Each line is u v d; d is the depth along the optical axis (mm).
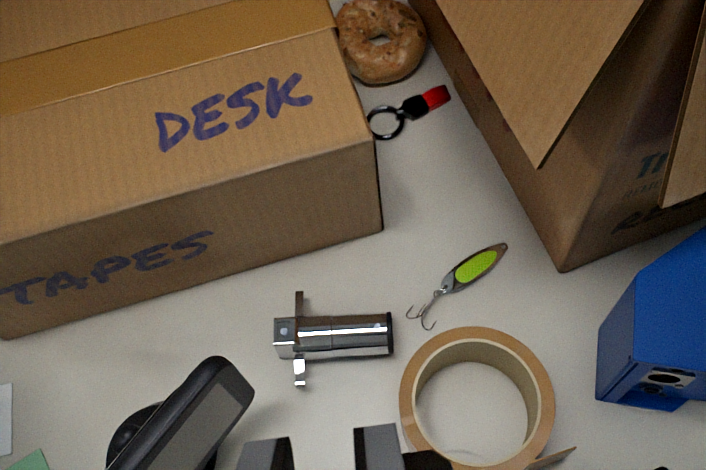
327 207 506
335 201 502
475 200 573
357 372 517
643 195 458
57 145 460
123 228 454
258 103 465
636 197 456
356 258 558
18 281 473
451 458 441
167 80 478
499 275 544
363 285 547
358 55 612
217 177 442
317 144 448
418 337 526
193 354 531
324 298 544
